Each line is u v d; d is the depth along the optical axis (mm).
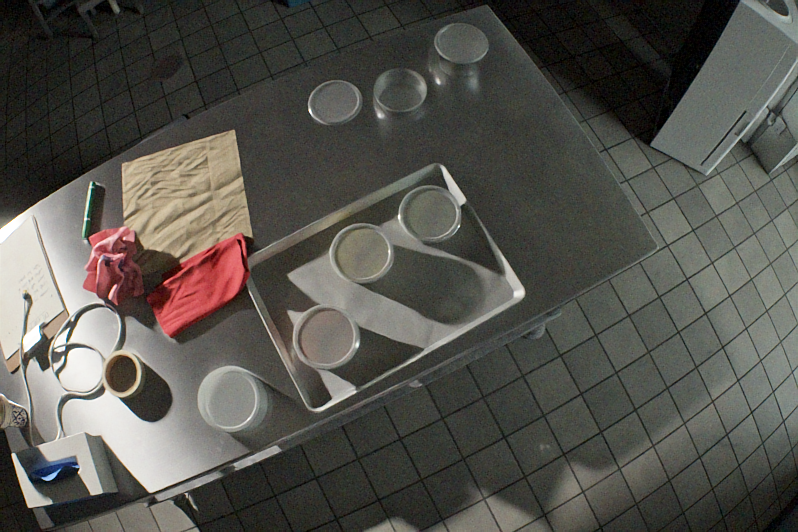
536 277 1098
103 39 2428
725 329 1955
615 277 2023
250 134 1202
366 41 2368
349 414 1625
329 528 1741
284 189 1158
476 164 1177
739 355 1920
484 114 1219
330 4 2448
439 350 1052
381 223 1130
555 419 1859
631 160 2185
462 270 1099
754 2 1282
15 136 2253
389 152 1186
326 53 2347
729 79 1624
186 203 1147
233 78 2309
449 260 1105
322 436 1842
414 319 1068
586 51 2370
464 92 1237
